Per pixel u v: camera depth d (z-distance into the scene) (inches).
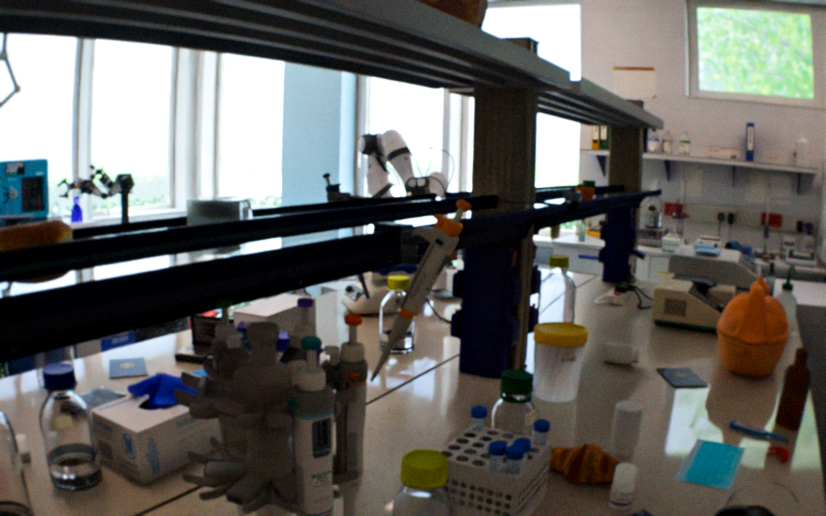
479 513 30.53
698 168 151.53
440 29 30.13
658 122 86.06
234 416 19.28
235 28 30.06
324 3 22.83
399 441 41.13
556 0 172.58
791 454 36.14
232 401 19.16
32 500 29.00
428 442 41.06
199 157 250.00
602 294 88.07
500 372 53.40
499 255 51.70
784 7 137.10
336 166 211.13
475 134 53.74
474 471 30.37
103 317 19.80
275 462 21.00
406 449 39.95
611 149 95.59
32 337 17.31
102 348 104.70
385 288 73.72
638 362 57.63
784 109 136.43
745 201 145.87
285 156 222.61
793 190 138.26
